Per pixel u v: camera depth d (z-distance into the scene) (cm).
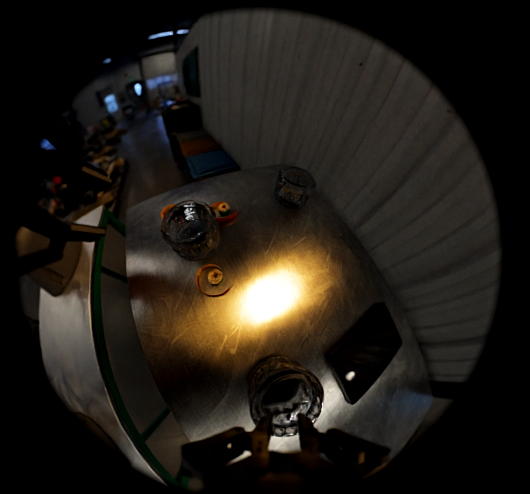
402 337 27.2
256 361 23.3
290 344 25.4
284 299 29.6
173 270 29.2
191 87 113.9
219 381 20.7
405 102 11.8
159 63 271.3
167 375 19.4
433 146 12.3
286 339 25.8
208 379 20.5
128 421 12.3
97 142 167.5
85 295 21.0
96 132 145.1
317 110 32.7
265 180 47.7
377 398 19.4
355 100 20.5
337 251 37.4
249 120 65.9
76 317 17.8
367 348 24.3
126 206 141.9
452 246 15.8
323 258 35.7
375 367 22.1
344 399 20.0
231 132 90.8
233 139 94.9
